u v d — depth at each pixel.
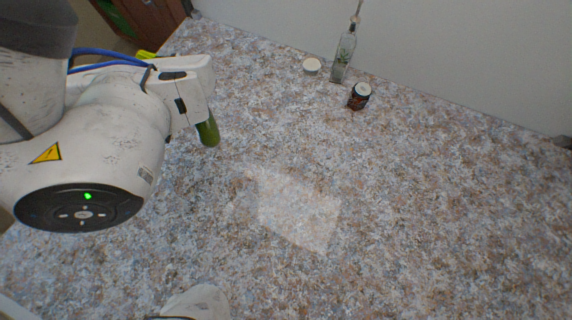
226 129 0.703
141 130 0.193
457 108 0.748
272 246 0.584
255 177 0.650
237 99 0.744
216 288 0.542
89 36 1.504
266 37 0.839
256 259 0.573
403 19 0.589
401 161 0.676
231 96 0.748
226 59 0.803
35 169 0.137
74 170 0.141
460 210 0.627
